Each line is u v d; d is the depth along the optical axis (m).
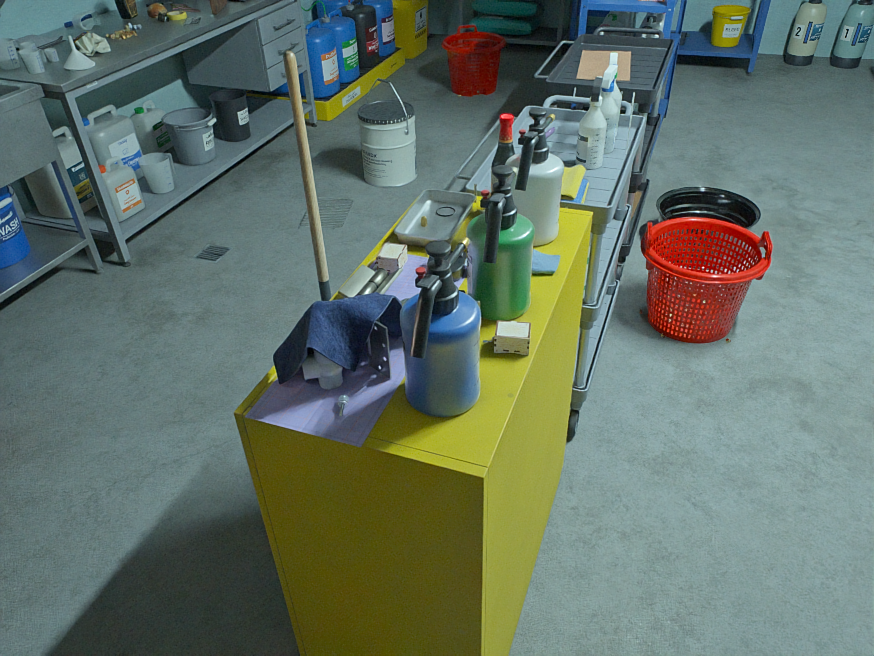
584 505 2.219
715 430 2.463
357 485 1.183
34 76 2.990
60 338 3.012
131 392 2.718
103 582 2.054
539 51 6.197
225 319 3.088
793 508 2.190
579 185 2.041
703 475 2.303
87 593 2.028
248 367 2.817
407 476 1.120
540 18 6.299
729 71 5.575
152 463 2.419
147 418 2.599
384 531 1.235
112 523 2.222
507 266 1.296
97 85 3.108
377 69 5.540
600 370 2.738
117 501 2.292
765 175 4.070
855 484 2.260
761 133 4.563
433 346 1.068
